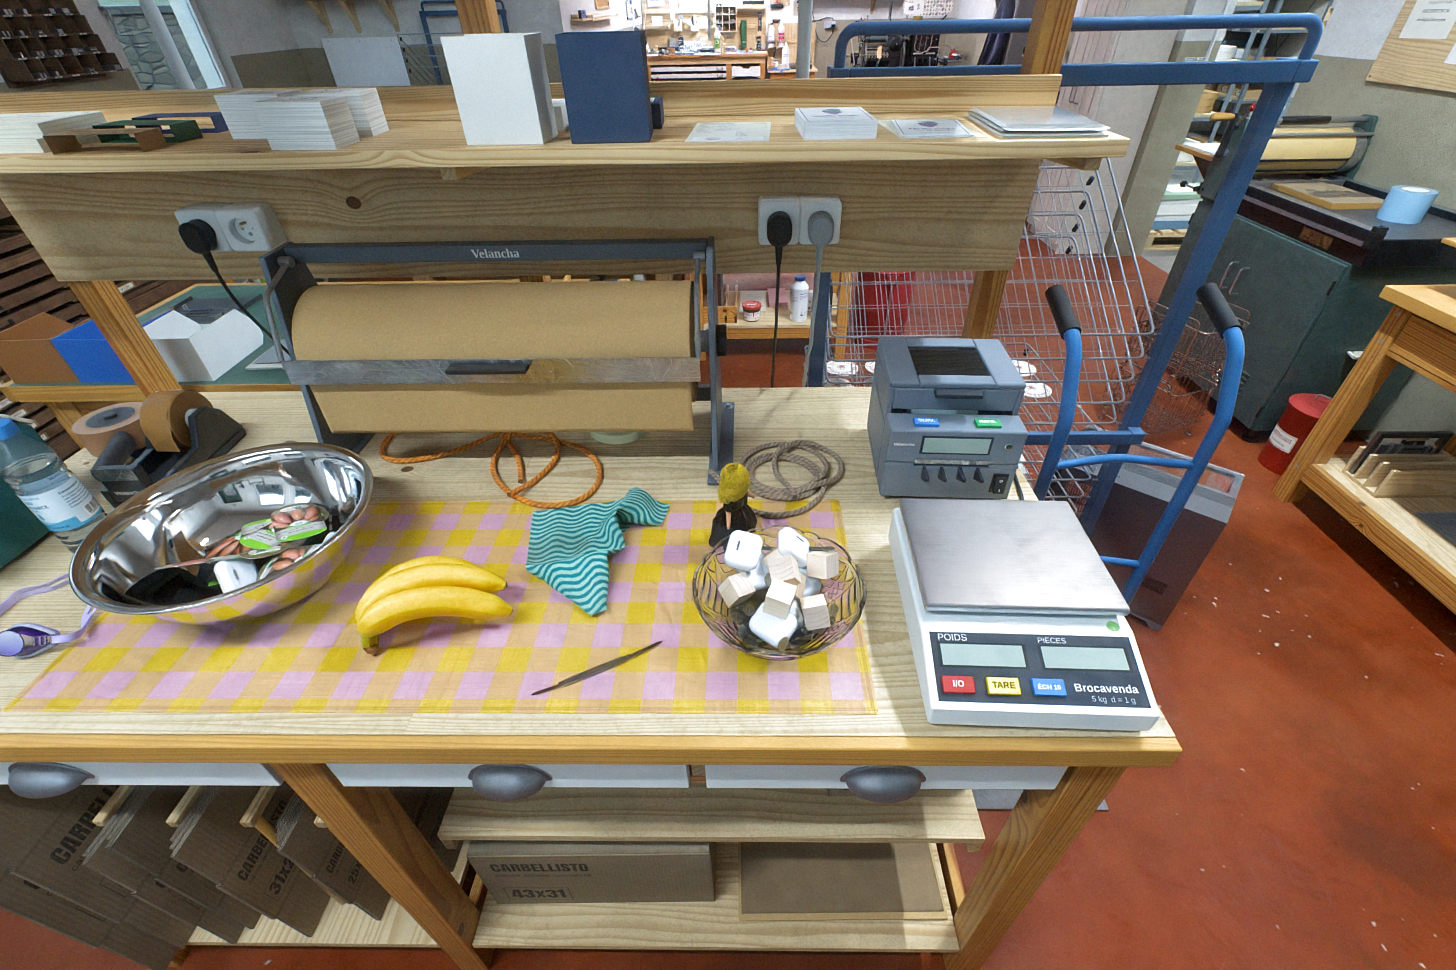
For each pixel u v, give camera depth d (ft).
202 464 2.989
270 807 3.721
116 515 2.708
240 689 2.432
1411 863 4.537
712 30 26.863
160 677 2.481
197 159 2.531
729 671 2.461
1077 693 2.193
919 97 3.033
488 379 3.107
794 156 2.496
